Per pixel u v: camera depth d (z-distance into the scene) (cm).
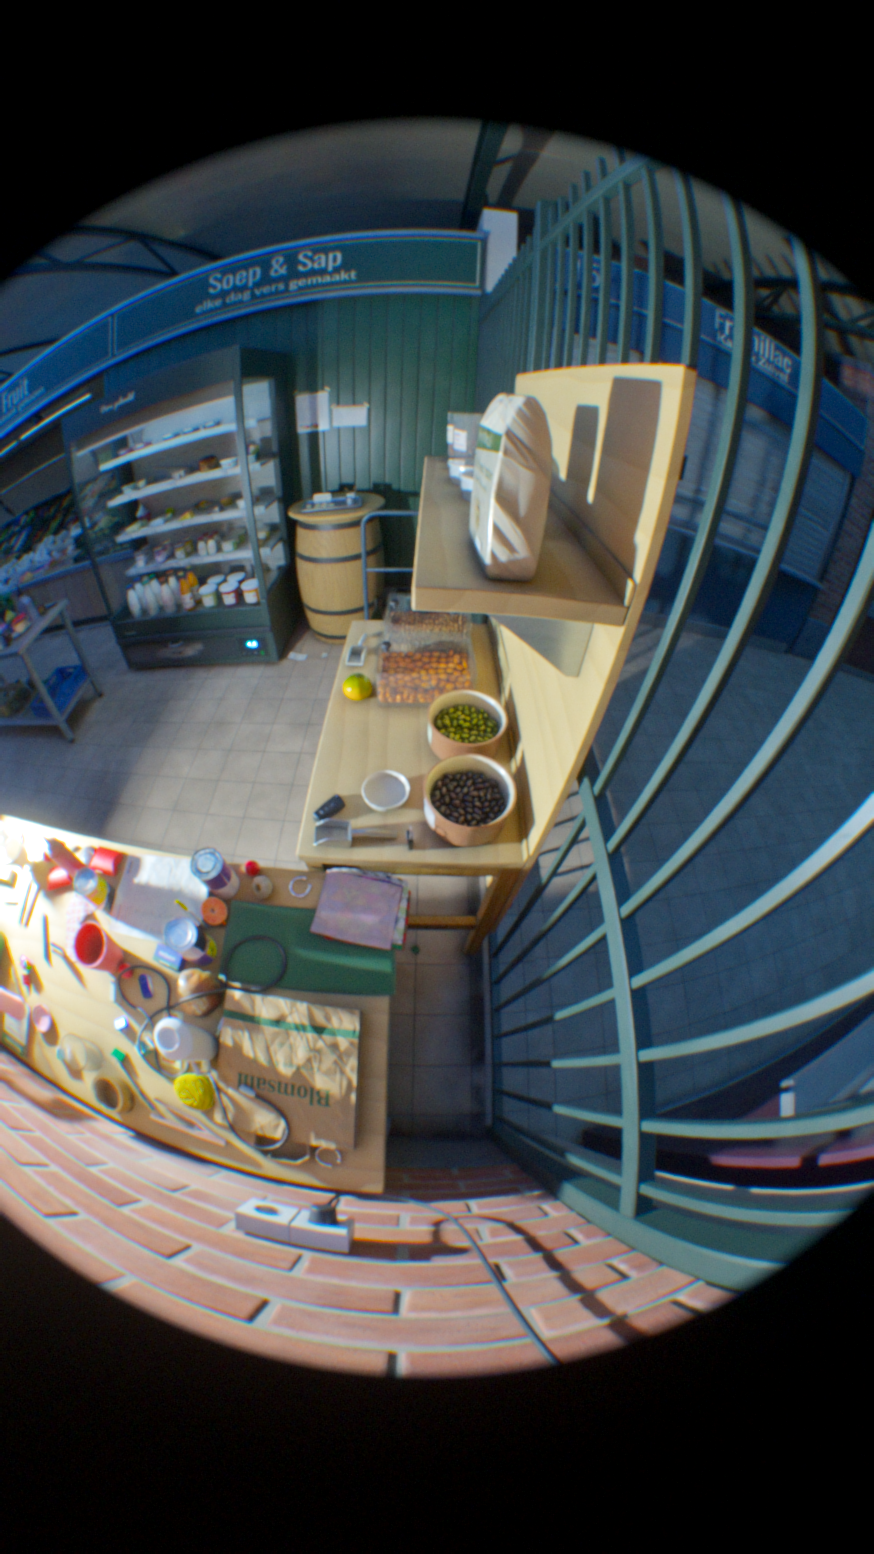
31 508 432.8
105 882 73.5
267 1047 58.4
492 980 128.3
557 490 63.5
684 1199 14.8
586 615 43.4
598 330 38.3
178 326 123.6
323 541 215.8
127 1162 26.4
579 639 55.0
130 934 72.2
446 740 95.1
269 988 69.7
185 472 189.3
